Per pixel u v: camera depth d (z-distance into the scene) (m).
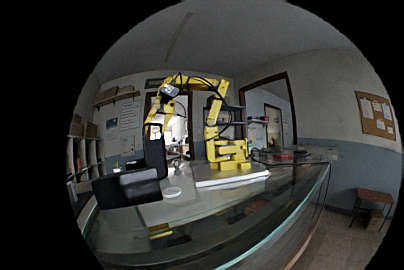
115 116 1.061
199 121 2.172
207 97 2.180
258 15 0.359
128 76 0.960
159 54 0.896
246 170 0.297
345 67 0.497
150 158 0.249
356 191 0.851
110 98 0.758
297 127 1.581
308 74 1.118
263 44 1.048
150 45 0.557
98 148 0.860
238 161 0.321
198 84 0.255
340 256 0.393
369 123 0.543
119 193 0.114
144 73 1.193
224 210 0.437
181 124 5.854
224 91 0.271
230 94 2.508
